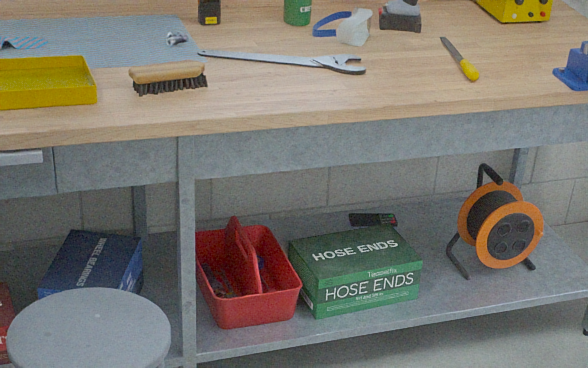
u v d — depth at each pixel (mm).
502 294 3121
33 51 2455
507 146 2731
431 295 3071
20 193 2234
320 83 2507
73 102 2243
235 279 2984
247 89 2428
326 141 2488
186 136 2317
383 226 3090
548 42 2932
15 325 2056
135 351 2033
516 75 2700
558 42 2942
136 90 2345
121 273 2694
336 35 2698
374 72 2603
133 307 2149
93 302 2147
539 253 3344
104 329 2080
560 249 3381
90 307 2133
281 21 2815
